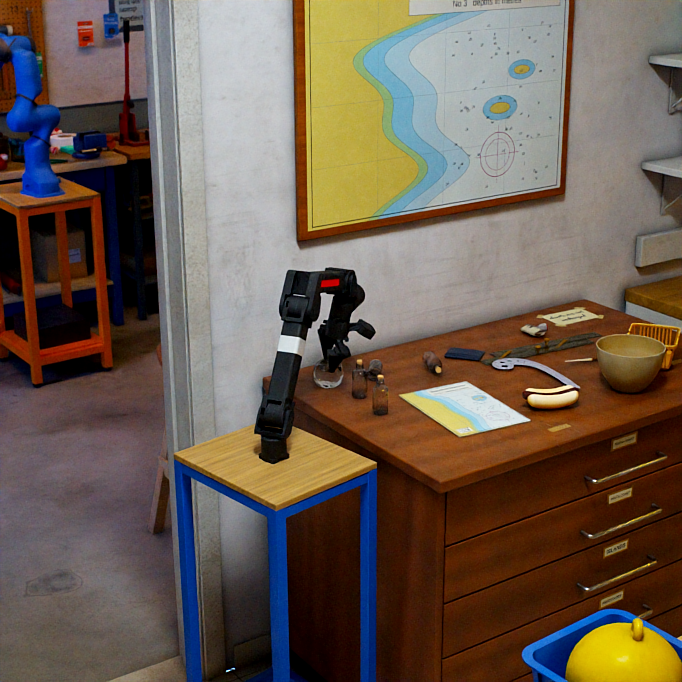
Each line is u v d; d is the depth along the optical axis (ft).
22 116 18.308
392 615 10.323
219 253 10.770
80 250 21.470
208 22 10.107
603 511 10.604
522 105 12.143
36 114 18.444
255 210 10.854
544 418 10.421
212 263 10.758
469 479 9.484
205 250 10.630
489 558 9.957
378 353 11.893
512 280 12.818
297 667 12.102
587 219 13.189
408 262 11.979
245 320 11.112
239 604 11.972
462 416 10.433
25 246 18.279
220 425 11.273
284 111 10.742
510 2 11.708
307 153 10.905
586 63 12.566
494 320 12.831
